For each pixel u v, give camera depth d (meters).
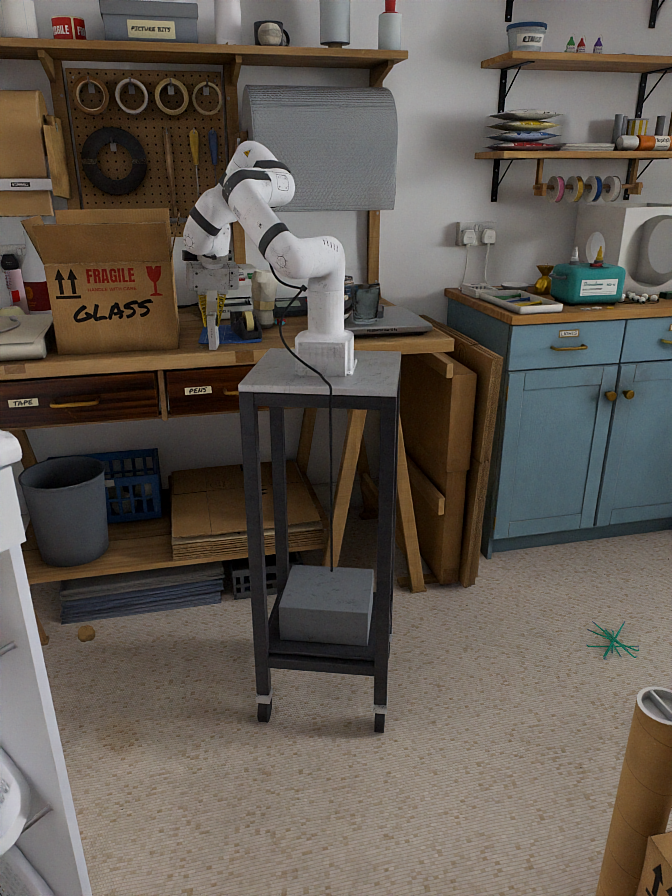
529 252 2.666
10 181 1.920
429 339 1.928
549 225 2.643
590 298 2.255
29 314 2.215
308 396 1.413
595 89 2.490
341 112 2.019
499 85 2.409
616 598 2.267
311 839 1.456
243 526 2.130
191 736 1.722
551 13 2.360
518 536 2.540
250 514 1.534
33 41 1.858
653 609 2.209
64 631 2.118
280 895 1.343
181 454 2.649
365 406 1.406
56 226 1.611
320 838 1.458
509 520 2.430
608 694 1.853
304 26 2.206
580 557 2.507
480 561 2.485
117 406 1.787
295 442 2.739
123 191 2.201
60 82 2.087
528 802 1.538
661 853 0.922
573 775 1.606
